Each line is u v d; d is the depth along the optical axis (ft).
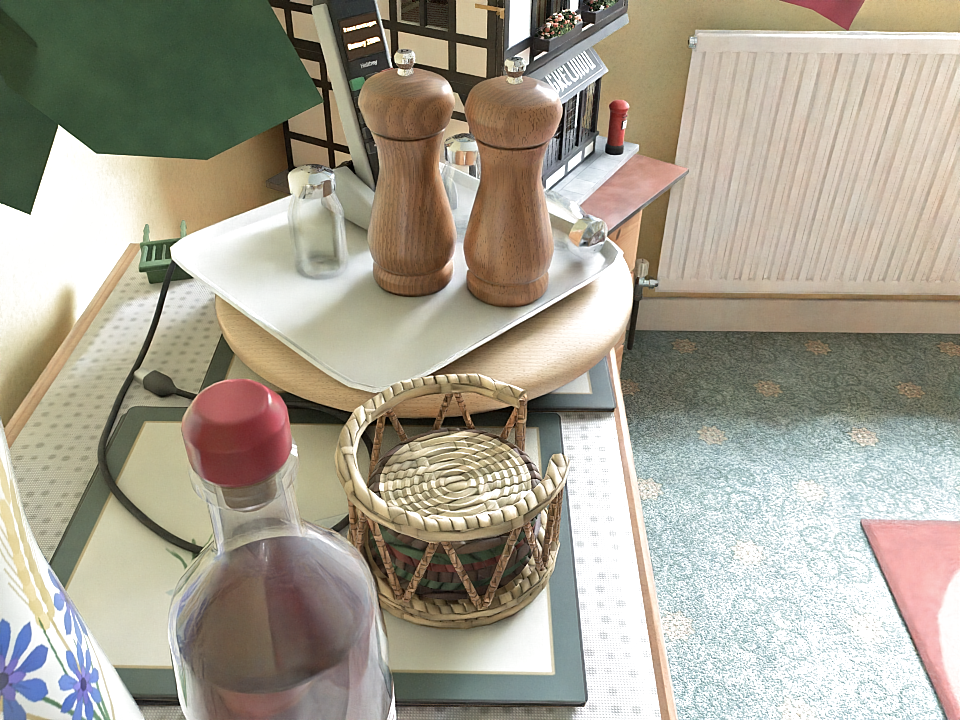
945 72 5.726
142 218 3.120
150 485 1.763
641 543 1.710
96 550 1.628
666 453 6.131
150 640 1.475
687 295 7.157
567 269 2.114
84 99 0.415
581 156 4.881
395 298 2.006
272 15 0.434
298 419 1.927
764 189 6.233
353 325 1.918
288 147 4.728
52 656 0.953
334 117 4.461
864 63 5.694
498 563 1.444
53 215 2.465
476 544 1.448
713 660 4.815
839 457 6.116
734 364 6.959
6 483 0.849
